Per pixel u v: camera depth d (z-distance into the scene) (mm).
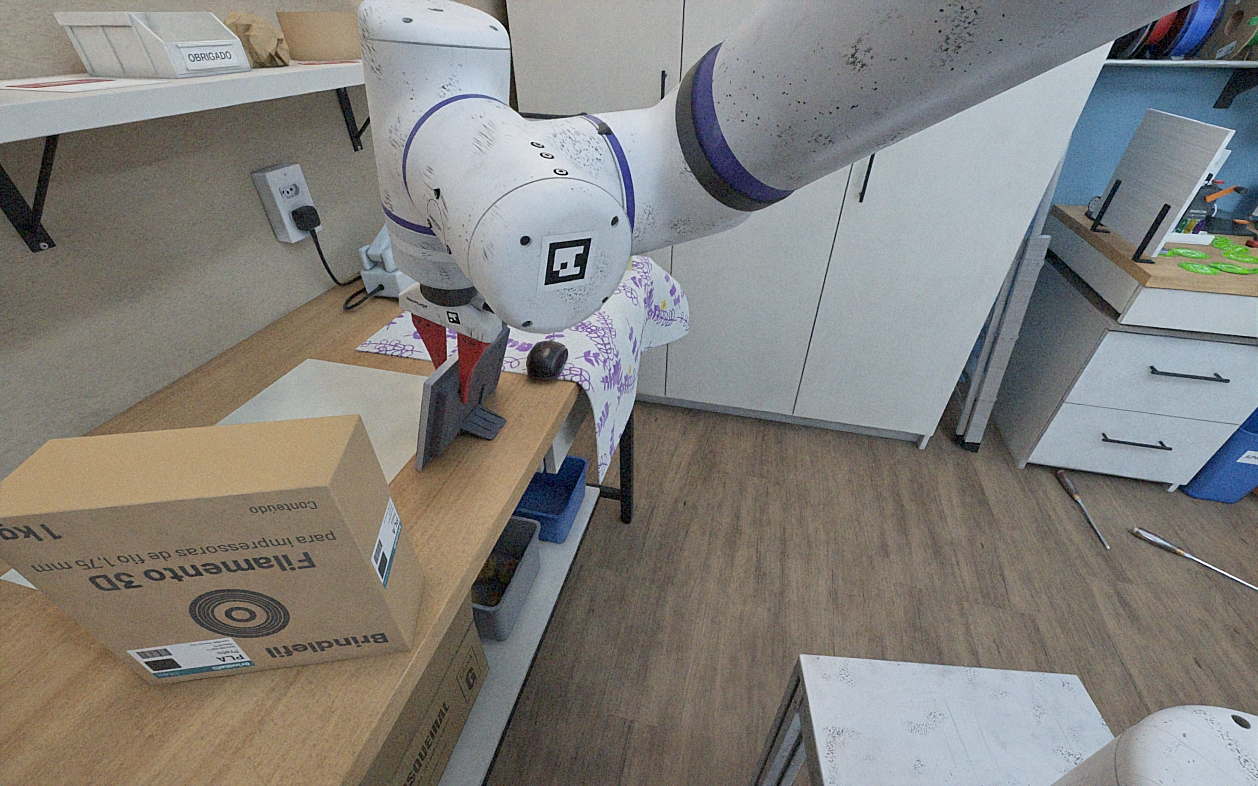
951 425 2072
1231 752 283
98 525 320
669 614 1422
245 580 368
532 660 1194
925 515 1701
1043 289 1882
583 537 1492
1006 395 2028
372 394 757
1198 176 1250
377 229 1162
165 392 762
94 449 353
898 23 205
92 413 695
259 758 387
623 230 307
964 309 1603
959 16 192
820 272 1646
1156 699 1243
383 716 414
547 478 1591
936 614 1420
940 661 1317
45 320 634
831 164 284
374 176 1129
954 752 530
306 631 413
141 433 366
